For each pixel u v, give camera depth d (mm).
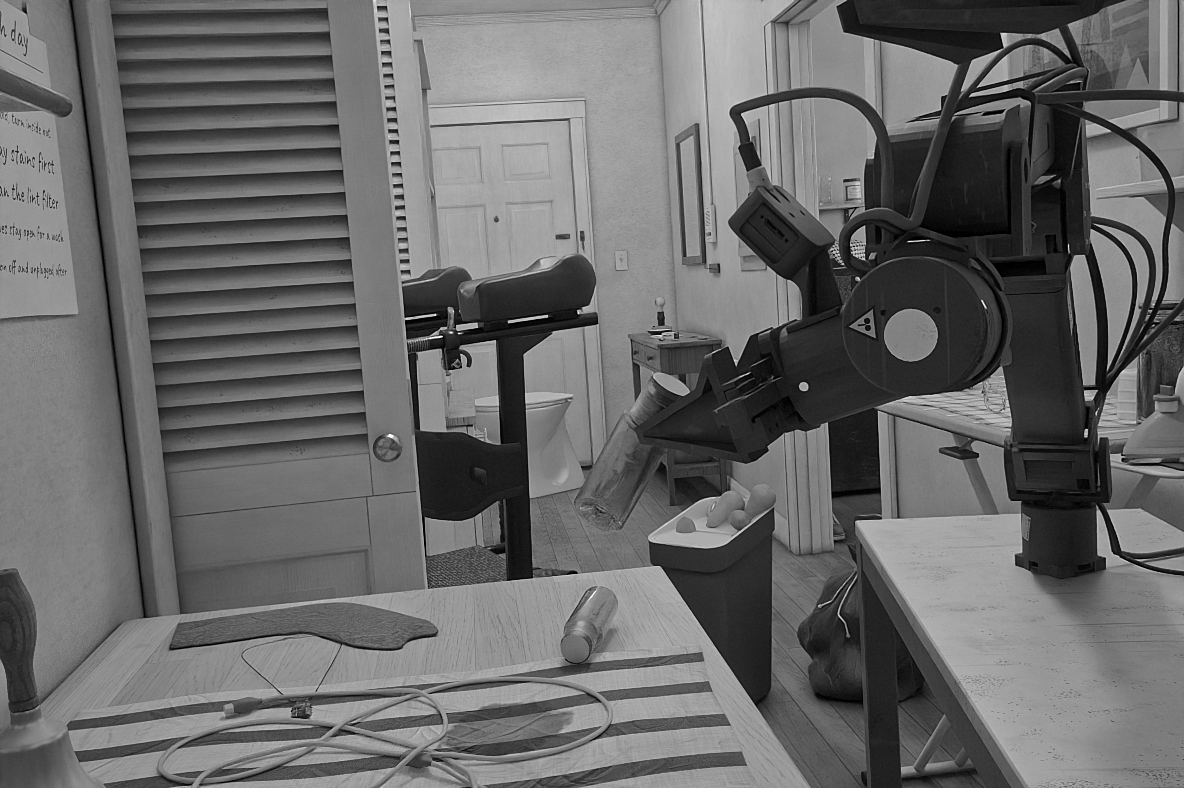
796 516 4261
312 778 718
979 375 513
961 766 2424
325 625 1029
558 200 6267
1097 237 2118
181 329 1249
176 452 1274
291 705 846
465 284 1704
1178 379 1459
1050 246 765
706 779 678
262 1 1233
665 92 6220
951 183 520
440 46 6104
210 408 1273
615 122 6260
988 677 732
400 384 1298
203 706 857
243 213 1248
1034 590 906
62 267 1021
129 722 837
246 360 1277
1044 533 941
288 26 1239
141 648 1015
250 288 1276
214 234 1249
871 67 3122
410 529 1316
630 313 6381
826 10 5539
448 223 6207
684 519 2840
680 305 6282
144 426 1177
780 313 4219
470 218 6219
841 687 2830
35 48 1002
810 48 4085
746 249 4624
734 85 4708
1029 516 952
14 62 951
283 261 1261
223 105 1302
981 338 466
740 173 4624
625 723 768
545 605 1057
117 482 1133
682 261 5997
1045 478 919
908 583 947
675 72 5905
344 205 1273
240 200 1263
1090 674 726
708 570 2665
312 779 717
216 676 926
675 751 720
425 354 2669
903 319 481
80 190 1096
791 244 564
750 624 2804
